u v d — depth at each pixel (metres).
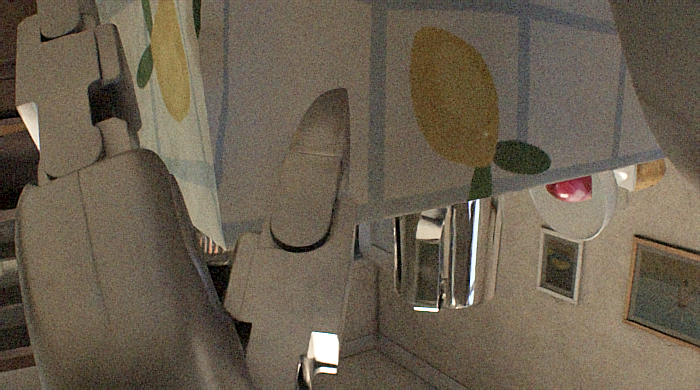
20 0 2.195
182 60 0.236
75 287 0.094
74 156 0.111
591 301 2.557
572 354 2.684
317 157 0.149
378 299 4.135
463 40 0.289
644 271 2.277
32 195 0.103
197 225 0.275
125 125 0.121
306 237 0.135
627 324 2.363
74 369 0.089
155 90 0.299
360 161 0.269
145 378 0.091
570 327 2.682
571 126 0.346
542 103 0.328
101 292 0.095
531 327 2.910
